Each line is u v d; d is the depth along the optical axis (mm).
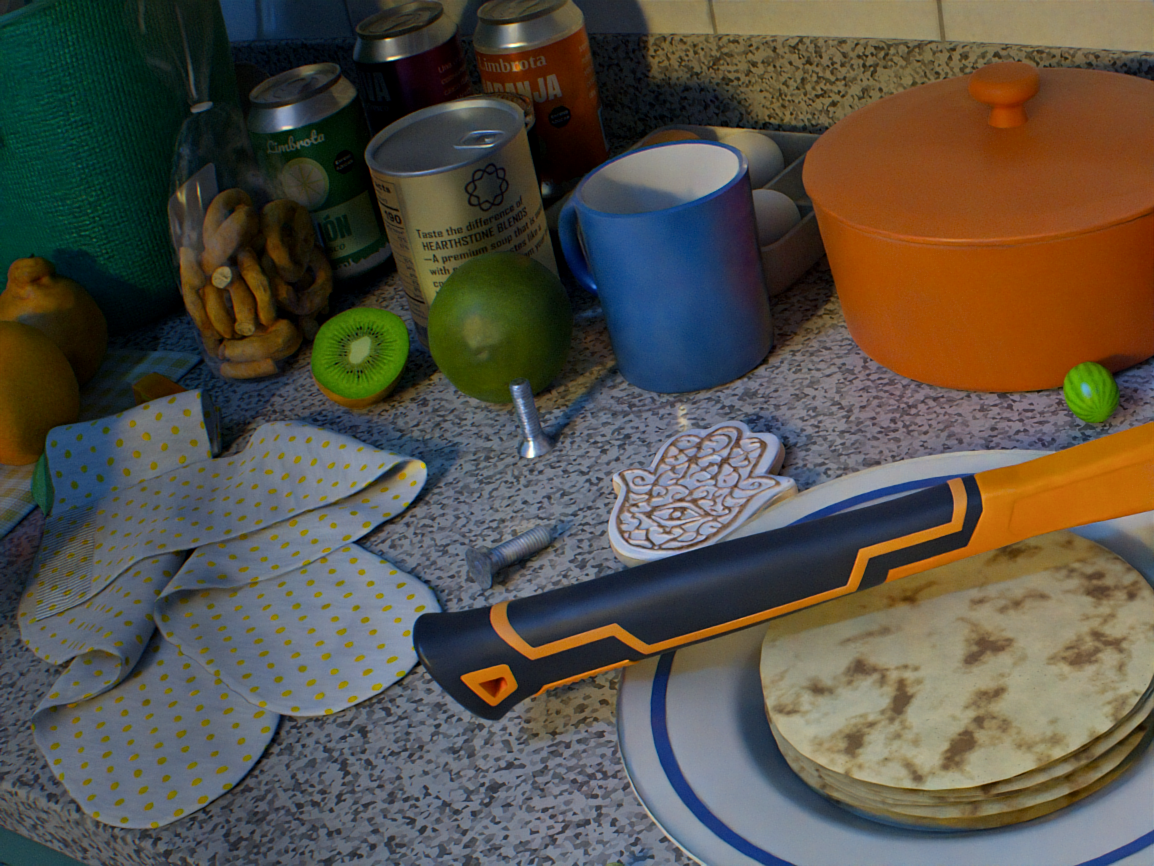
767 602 571
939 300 717
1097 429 723
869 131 770
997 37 910
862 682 565
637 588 562
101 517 723
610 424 756
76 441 739
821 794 552
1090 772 540
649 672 587
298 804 569
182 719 605
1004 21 902
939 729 544
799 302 833
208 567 673
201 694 616
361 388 768
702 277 735
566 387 786
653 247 719
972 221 695
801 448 727
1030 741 537
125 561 678
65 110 777
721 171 772
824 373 776
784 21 947
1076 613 585
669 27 975
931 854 515
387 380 775
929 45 919
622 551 662
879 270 723
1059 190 706
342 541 690
